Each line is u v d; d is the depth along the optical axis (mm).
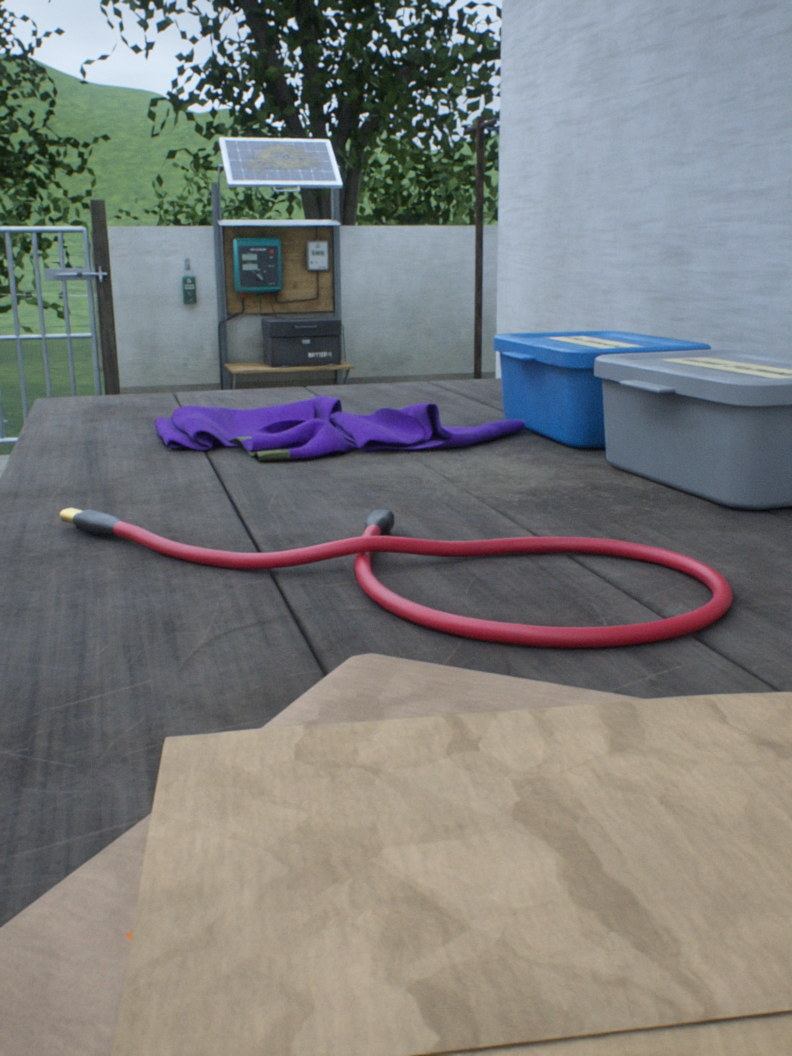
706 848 248
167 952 213
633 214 992
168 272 5228
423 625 405
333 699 337
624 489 641
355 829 258
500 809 267
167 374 5350
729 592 425
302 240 5338
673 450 627
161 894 232
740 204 826
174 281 5246
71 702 342
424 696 340
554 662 372
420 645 389
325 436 748
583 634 381
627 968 207
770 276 796
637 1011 195
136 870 245
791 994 199
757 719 318
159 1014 195
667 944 214
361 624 412
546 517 575
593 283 1083
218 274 5281
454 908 226
